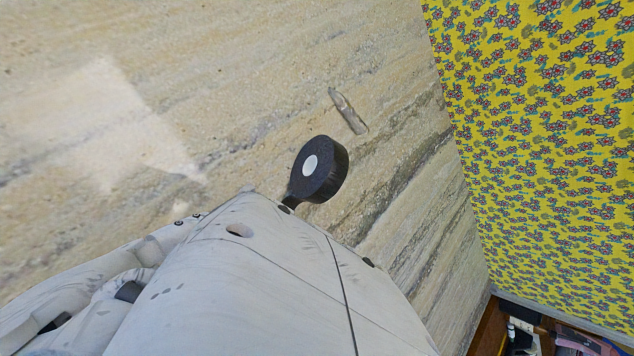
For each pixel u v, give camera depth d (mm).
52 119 182
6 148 170
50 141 182
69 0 184
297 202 306
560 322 852
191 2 232
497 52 422
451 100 527
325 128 339
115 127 204
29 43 173
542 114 431
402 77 438
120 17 202
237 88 263
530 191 527
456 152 585
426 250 527
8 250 173
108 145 202
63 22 183
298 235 67
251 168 278
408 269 489
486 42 425
